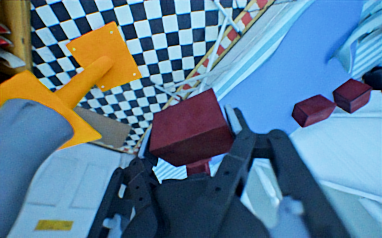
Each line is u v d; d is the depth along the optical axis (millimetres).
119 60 914
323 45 196
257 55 201
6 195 242
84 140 515
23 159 291
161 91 1187
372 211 226
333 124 338
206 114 105
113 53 870
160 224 55
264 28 748
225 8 775
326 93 286
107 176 1489
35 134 328
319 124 368
